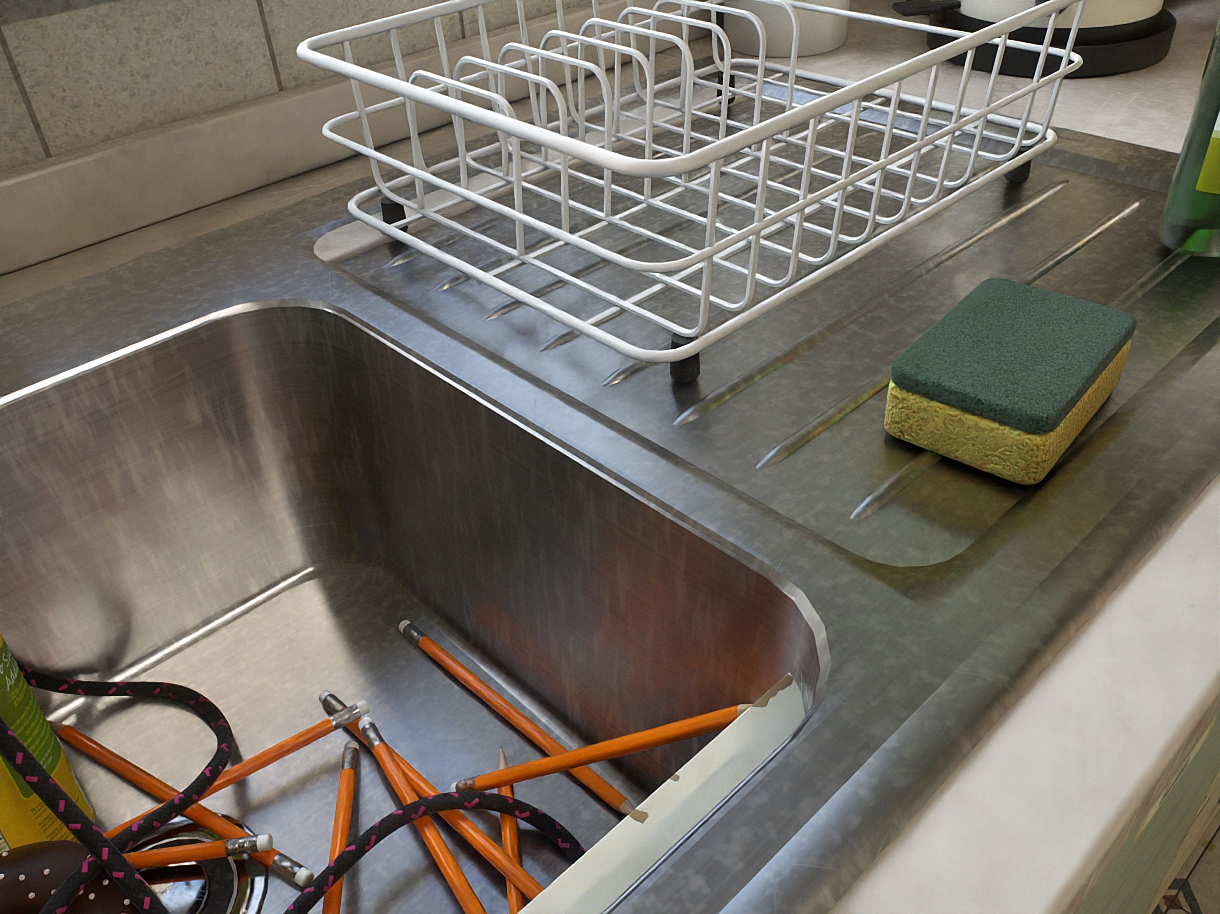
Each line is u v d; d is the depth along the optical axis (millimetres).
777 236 563
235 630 573
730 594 363
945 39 780
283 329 531
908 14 764
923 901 249
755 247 423
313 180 661
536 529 449
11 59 549
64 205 576
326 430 562
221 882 449
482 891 439
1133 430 393
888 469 392
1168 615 319
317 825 469
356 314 505
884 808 266
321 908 437
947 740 282
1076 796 270
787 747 285
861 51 821
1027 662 303
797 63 805
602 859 296
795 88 688
